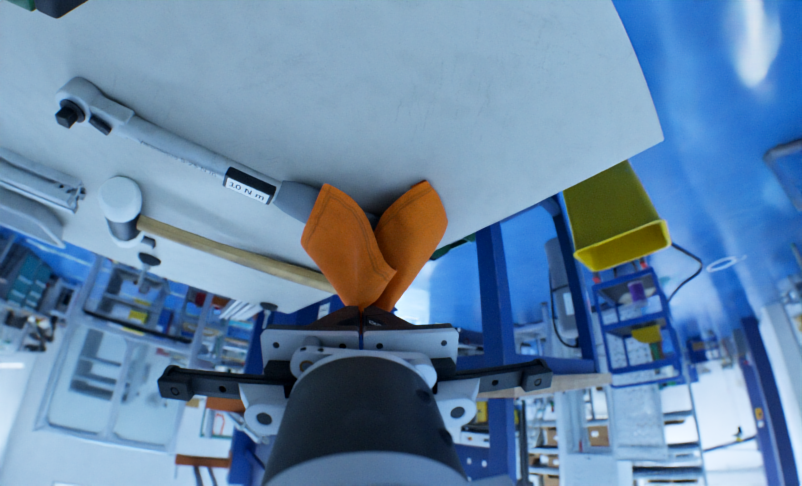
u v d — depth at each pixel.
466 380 0.116
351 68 0.139
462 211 0.248
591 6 0.101
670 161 1.086
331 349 0.102
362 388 0.073
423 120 0.167
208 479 5.569
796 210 1.269
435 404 0.085
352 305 0.197
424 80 0.144
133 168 0.204
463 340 4.868
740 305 3.700
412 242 0.208
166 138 0.159
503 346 0.532
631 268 2.151
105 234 0.325
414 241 0.208
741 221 1.447
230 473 1.114
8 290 2.317
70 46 0.106
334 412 0.064
